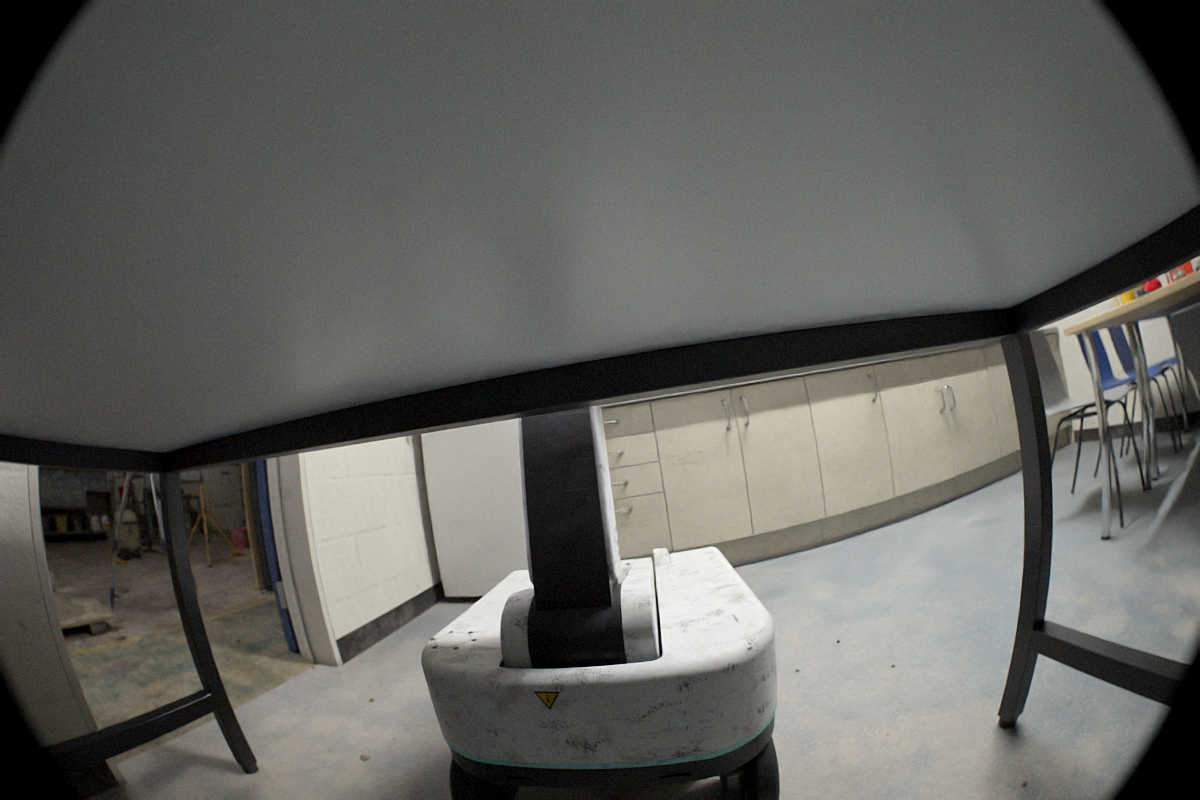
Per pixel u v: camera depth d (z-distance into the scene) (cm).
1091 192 7.8
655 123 10.3
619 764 34.4
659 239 17.9
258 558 180.5
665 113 9.9
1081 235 12.7
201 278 11.3
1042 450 31.0
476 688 38.0
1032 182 9.7
